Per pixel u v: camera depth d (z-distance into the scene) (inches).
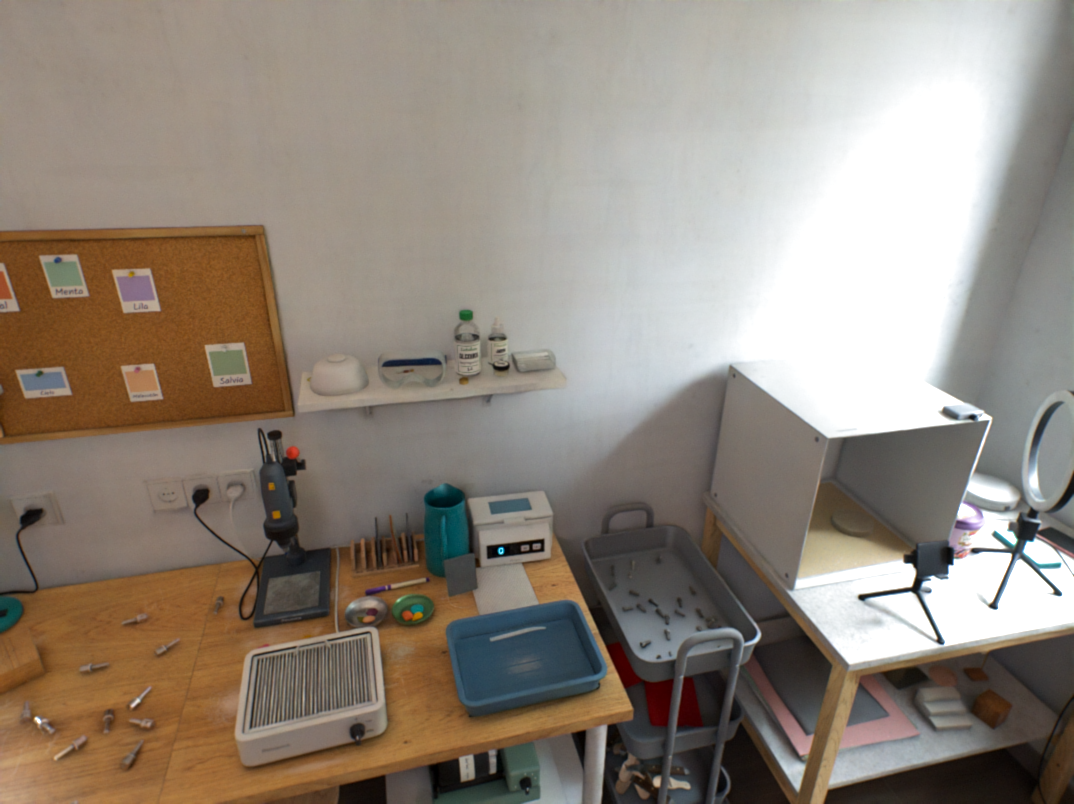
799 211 63.88
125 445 57.50
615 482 72.32
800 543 59.02
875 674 77.15
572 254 60.07
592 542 70.49
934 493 64.12
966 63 61.72
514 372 59.03
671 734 58.60
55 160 47.78
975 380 78.96
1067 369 69.78
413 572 62.32
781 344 69.96
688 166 59.28
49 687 50.66
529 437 67.18
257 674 48.97
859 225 66.17
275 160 51.06
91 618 56.89
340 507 65.23
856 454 73.91
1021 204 69.87
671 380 68.48
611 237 60.30
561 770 63.73
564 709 49.15
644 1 52.75
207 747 46.23
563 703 49.61
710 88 56.87
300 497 63.69
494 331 58.99
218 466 60.35
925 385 63.50
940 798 75.44
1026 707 73.74
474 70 51.80
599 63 53.83
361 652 50.73
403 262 56.65
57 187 48.48
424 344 60.22
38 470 56.63
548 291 61.00
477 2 49.95
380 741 46.67
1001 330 76.37
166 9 45.72
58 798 43.15
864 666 54.02
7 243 48.76
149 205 50.31
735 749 80.07
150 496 59.61
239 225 52.20
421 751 46.02
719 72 56.49
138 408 55.93
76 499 58.47
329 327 57.45
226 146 49.89
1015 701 74.39
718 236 62.89
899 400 60.46
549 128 54.98
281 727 44.23
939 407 59.28
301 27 47.94
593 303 62.63
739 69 56.80
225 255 52.55
